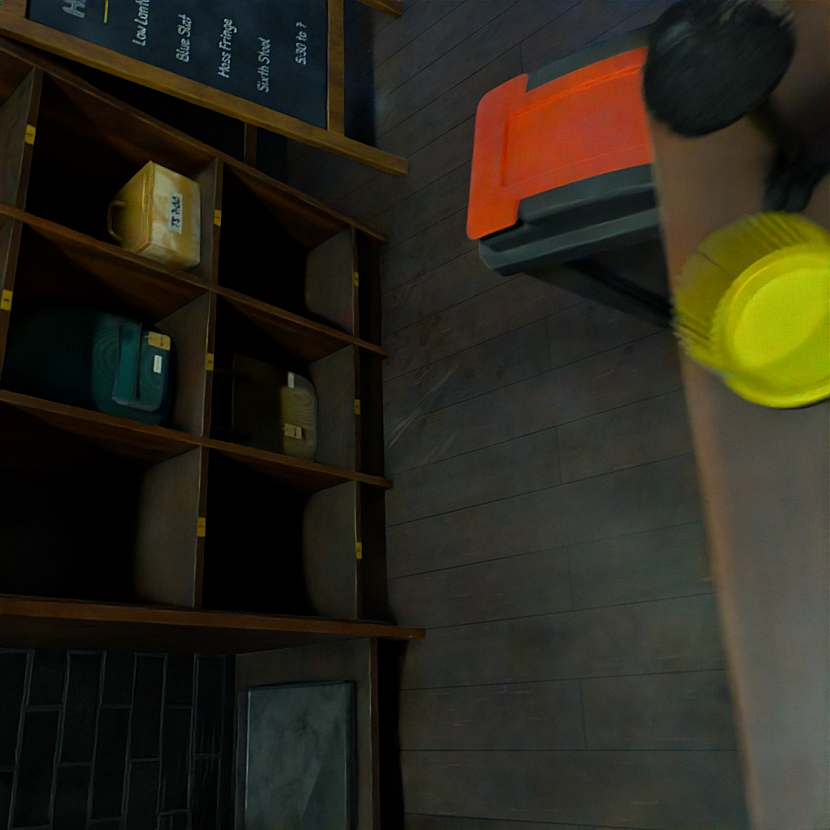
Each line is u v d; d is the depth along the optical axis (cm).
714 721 131.5
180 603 151.7
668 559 142.7
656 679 139.5
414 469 189.8
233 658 200.1
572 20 186.3
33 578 170.3
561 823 145.7
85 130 170.7
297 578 191.3
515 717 156.9
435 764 167.4
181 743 185.3
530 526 164.1
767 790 37.9
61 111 165.2
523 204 113.7
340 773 167.5
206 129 219.4
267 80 198.9
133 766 176.4
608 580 149.7
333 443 193.0
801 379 37.5
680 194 48.0
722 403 43.5
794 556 39.3
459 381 186.1
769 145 44.8
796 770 37.3
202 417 160.6
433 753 168.4
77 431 148.9
